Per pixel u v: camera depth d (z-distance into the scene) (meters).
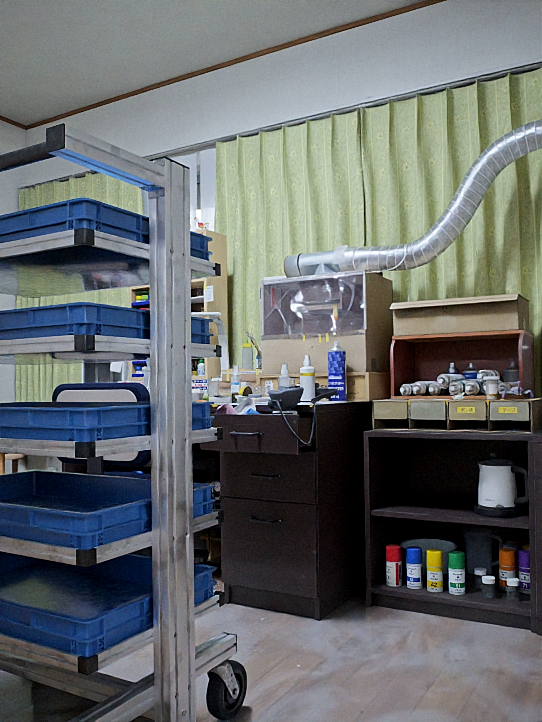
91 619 1.132
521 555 2.140
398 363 2.433
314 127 2.962
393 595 2.186
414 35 2.797
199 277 1.499
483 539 2.335
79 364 3.675
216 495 2.834
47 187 3.840
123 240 1.208
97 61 3.255
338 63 2.977
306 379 2.160
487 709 1.502
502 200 2.549
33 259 1.258
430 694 1.584
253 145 3.132
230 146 3.200
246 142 3.148
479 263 2.541
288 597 2.176
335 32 2.977
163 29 2.972
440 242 2.395
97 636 1.137
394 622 2.078
